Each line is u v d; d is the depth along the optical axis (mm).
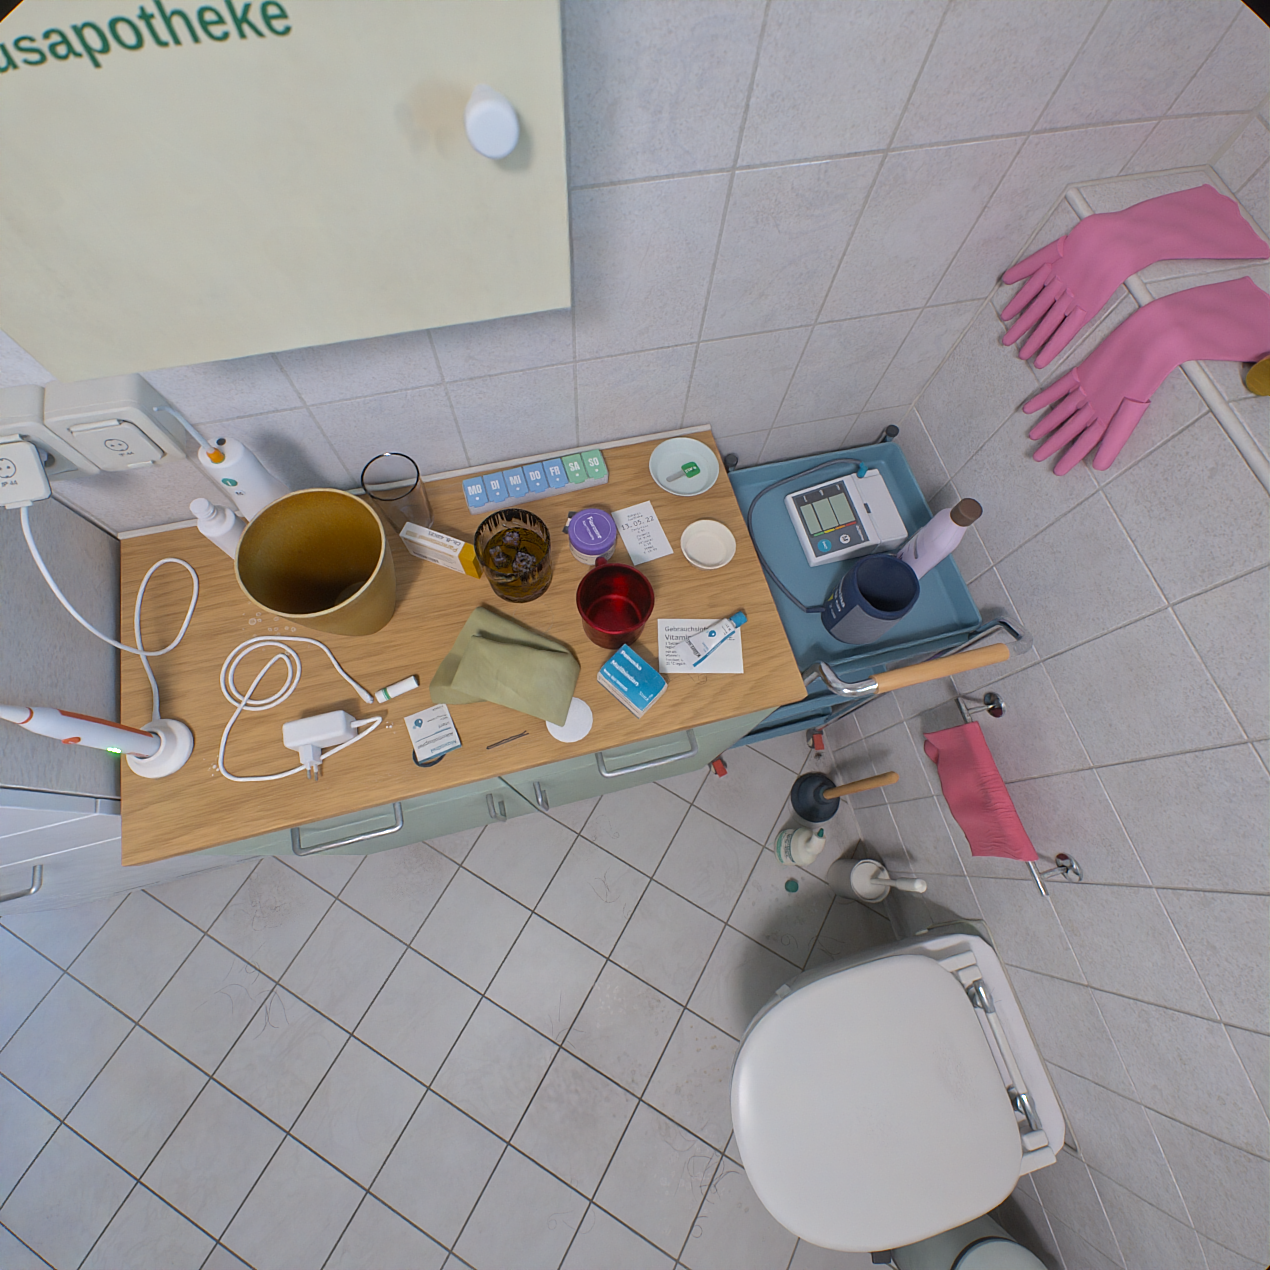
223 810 683
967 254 718
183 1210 1225
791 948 1449
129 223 340
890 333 814
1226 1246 762
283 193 345
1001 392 811
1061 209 676
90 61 275
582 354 713
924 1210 926
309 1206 1239
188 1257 1201
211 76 292
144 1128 1264
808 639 924
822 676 786
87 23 262
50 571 672
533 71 322
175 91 293
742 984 1418
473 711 736
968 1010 1020
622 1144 1303
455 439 792
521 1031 1361
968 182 627
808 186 586
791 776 1584
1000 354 798
